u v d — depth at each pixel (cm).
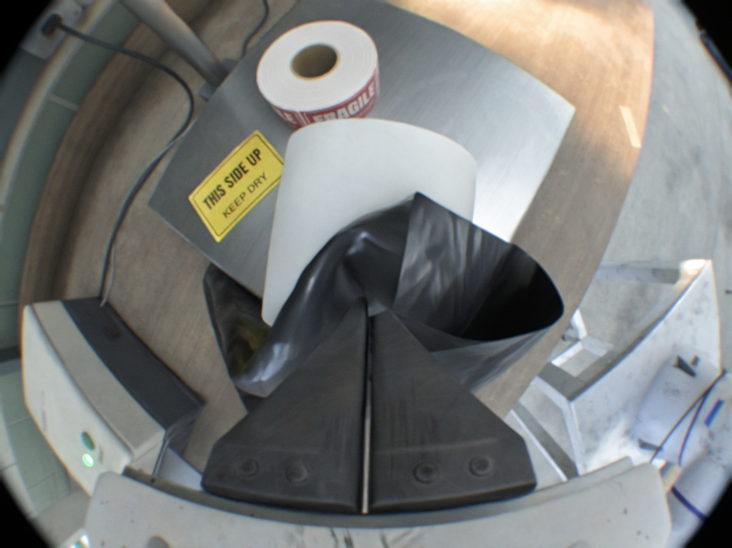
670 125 103.4
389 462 5.5
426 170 14.4
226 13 34.9
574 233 32.2
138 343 35.5
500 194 25.4
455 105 25.4
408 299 14.5
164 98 36.0
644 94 29.8
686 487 13.9
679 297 30.8
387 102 25.9
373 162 14.0
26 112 18.8
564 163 32.0
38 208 29.3
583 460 32.6
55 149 29.8
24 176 25.1
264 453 5.8
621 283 111.6
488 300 25.9
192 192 27.6
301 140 15.8
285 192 16.5
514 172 25.2
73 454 20.6
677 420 22.7
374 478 5.3
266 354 12.6
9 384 30.5
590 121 31.3
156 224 36.4
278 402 7.2
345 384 7.7
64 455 21.0
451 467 5.2
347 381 7.8
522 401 117.0
